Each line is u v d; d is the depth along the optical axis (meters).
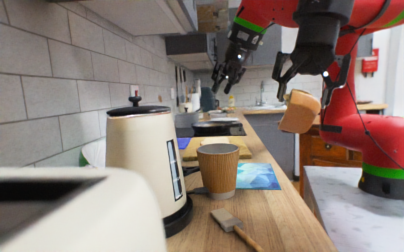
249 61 3.067
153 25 1.070
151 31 1.167
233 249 0.382
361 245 0.572
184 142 1.186
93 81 0.842
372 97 3.302
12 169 0.198
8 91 0.523
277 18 0.612
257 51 3.048
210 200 0.551
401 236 0.607
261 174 0.697
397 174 0.781
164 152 0.426
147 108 0.420
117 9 0.857
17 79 0.545
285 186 0.611
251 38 0.704
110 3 0.800
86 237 0.098
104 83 0.915
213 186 0.544
